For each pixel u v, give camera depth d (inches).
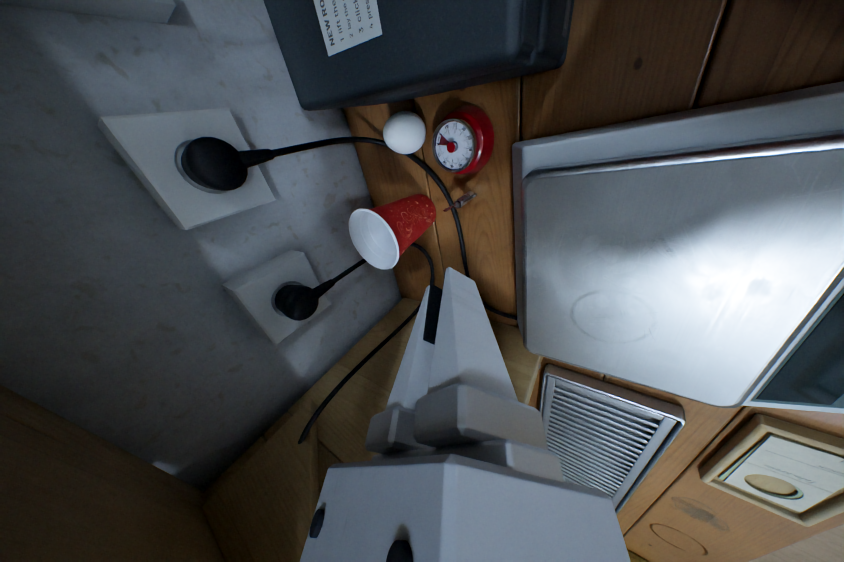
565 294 8.45
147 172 7.36
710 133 5.39
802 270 5.17
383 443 3.10
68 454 6.41
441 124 9.77
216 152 7.60
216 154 7.61
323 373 15.60
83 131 7.16
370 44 5.73
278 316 11.26
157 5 7.18
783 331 5.87
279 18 6.68
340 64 6.43
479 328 3.56
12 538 4.09
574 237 7.29
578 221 7.00
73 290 7.47
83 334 7.76
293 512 8.80
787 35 5.63
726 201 5.23
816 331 6.24
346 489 2.60
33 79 6.43
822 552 45.92
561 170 6.60
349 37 5.90
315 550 2.58
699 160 5.13
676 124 5.59
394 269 18.94
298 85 7.58
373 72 6.06
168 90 8.36
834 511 10.17
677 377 7.89
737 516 13.80
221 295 10.54
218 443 11.38
